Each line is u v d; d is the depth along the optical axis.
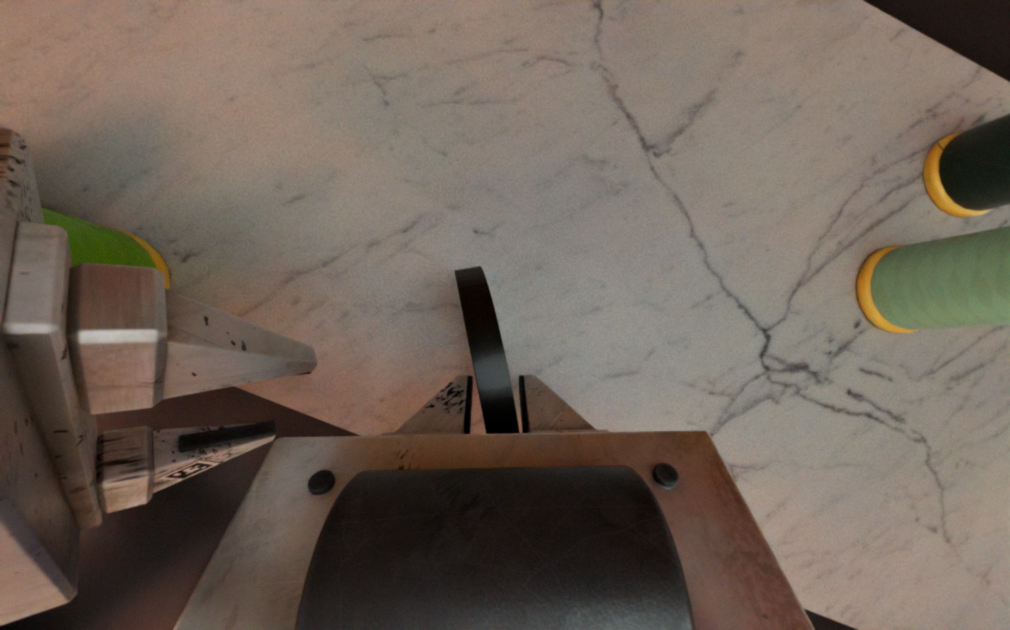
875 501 0.262
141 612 0.212
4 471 0.052
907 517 0.264
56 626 0.207
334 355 0.227
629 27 0.255
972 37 0.286
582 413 0.242
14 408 0.056
